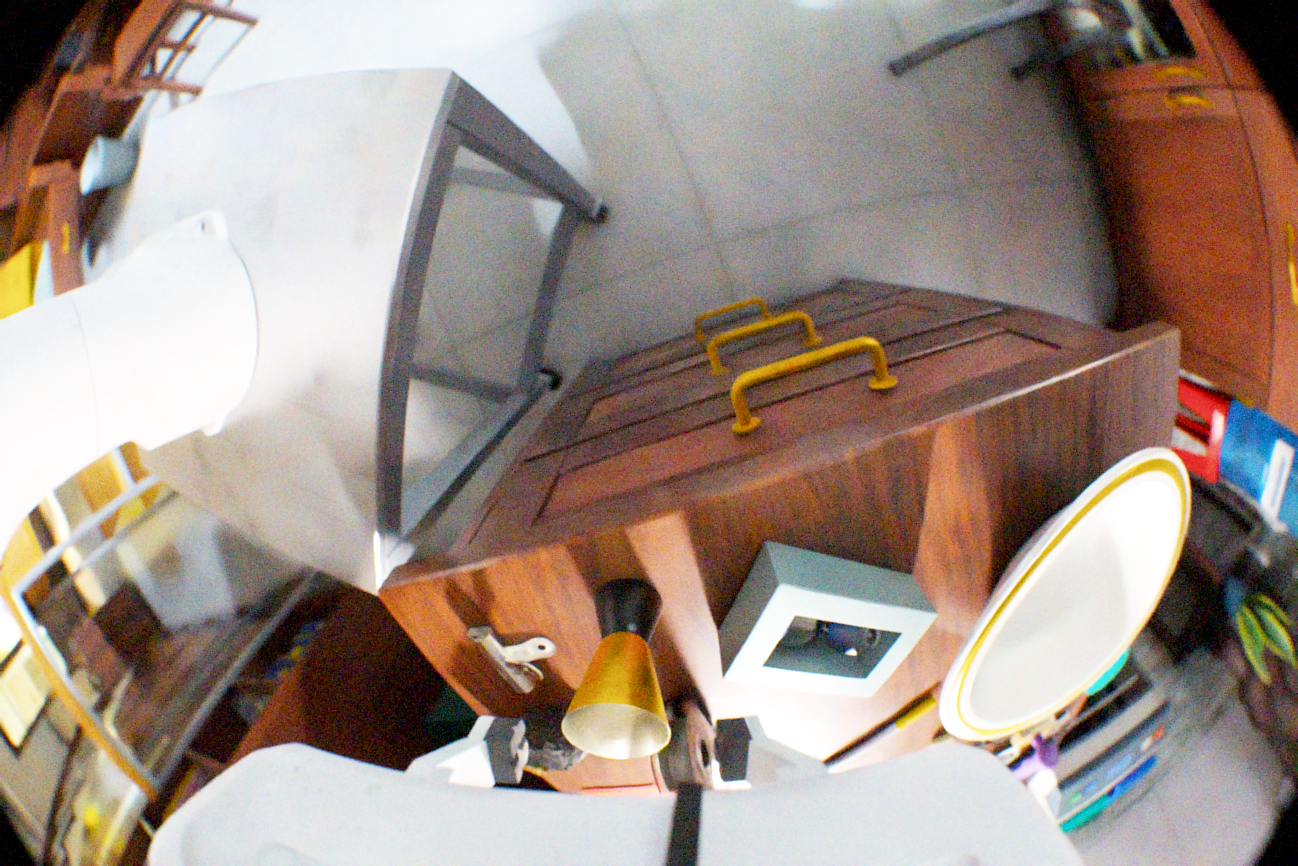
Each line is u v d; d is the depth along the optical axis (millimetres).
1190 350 470
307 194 199
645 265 849
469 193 787
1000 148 655
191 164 172
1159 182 370
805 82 661
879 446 198
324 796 68
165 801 444
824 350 293
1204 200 255
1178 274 436
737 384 306
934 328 378
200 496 302
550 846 68
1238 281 245
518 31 624
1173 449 650
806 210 783
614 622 213
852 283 741
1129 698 519
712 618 244
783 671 214
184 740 524
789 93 676
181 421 206
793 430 299
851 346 289
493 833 70
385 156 193
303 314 233
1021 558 196
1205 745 316
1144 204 454
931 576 230
